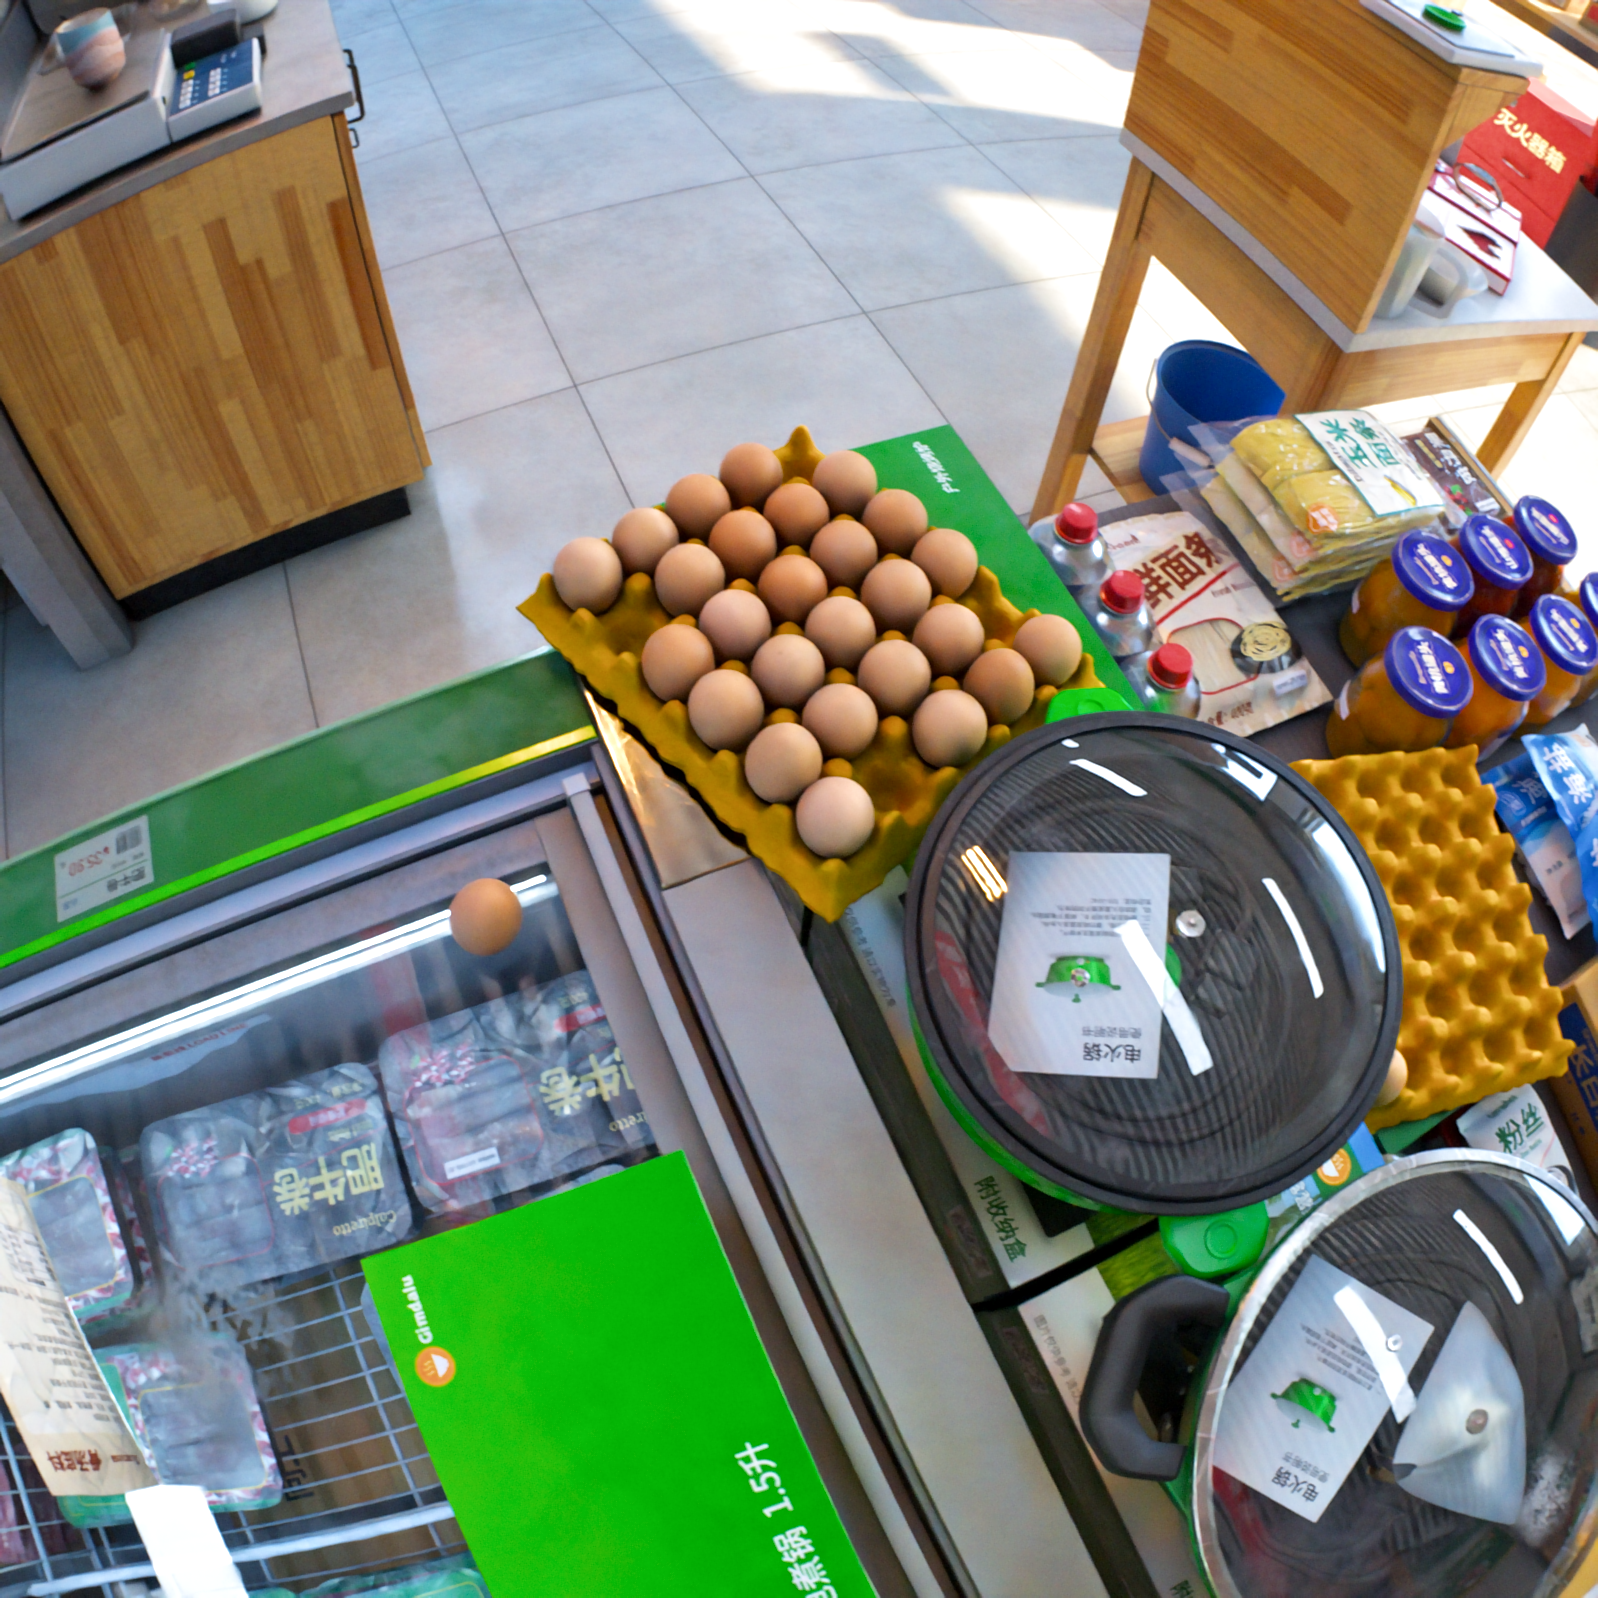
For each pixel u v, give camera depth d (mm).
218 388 1435
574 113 2531
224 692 1691
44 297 1124
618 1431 366
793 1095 612
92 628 1634
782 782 630
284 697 1689
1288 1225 633
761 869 671
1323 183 930
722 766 656
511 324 2098
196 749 1643
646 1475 359
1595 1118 769
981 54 2802
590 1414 369
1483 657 859
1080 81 2758
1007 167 2451
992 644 704
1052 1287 625
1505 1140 739
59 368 1240
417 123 2534
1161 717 655
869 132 2501
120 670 1707
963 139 2509
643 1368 377
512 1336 380
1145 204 1247
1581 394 2282
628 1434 366
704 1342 382
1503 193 2523
